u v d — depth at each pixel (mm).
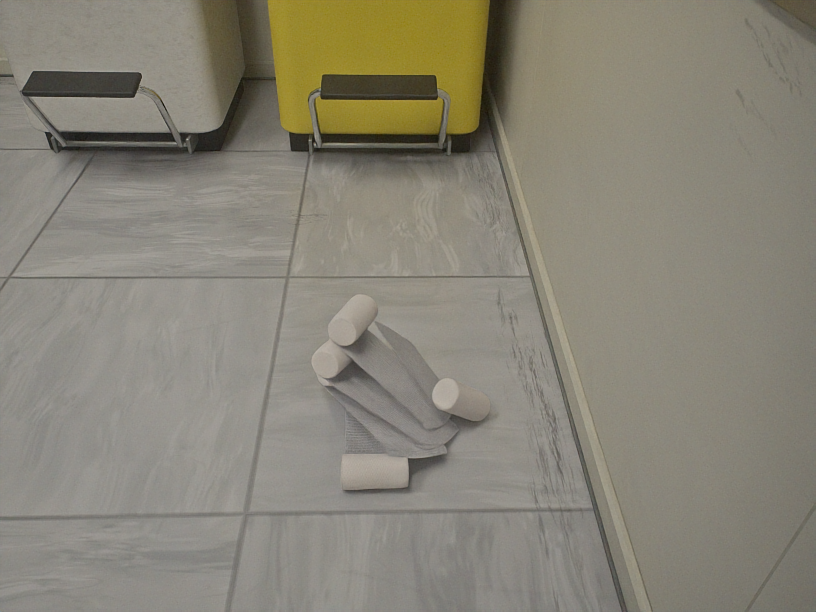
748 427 333
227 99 1000
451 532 527
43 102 917
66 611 476
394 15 858
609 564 506
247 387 640
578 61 621
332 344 580
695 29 388
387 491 554
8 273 768
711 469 371
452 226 857
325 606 481
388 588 492
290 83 910
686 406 400
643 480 468
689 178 395
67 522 529
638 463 477
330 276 774
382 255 807
